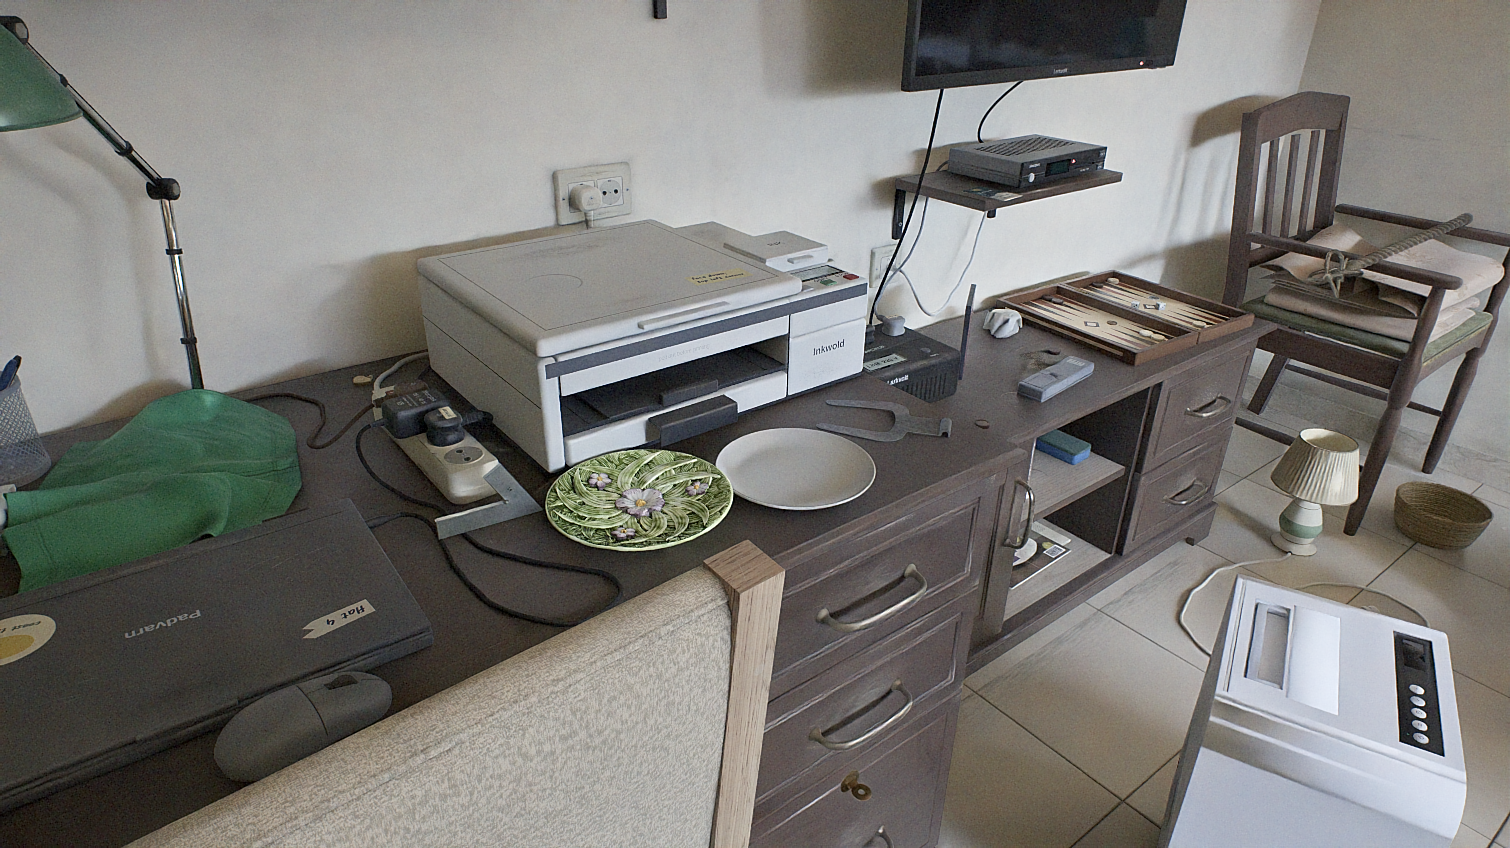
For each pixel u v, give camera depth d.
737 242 1.166
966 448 1.022
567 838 0.511
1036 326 1.915
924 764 1.206
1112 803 1.514
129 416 1.070
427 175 1.179
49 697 0.629
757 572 0.530
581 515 0.864
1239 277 2.285
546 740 0.459
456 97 1.165
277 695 0.619
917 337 1.603
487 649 0.716
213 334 1.093
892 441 1.030
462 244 1.241
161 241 1.025
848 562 0.932
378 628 0.699
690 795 0.584
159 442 0.935
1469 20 2.237
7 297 0.959
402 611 0.717
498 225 1.263
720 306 0.974
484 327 0.966
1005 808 1.501
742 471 0.954
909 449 1.017
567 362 0.894
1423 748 1.007
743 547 0.547
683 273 1.057
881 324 1.656
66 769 0.584
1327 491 2.033
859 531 0.888
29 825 0.567
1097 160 1.690
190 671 0.654
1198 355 1.797
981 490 1.040
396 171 1.153
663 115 1.359
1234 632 1.173
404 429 0.933
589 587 0.788
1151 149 2.218
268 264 1.102
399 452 0.990
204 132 1.012
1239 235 2.258
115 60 0.942
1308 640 1.161
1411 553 2.170
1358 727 1.031
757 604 0.530
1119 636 1.886
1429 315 1.974
